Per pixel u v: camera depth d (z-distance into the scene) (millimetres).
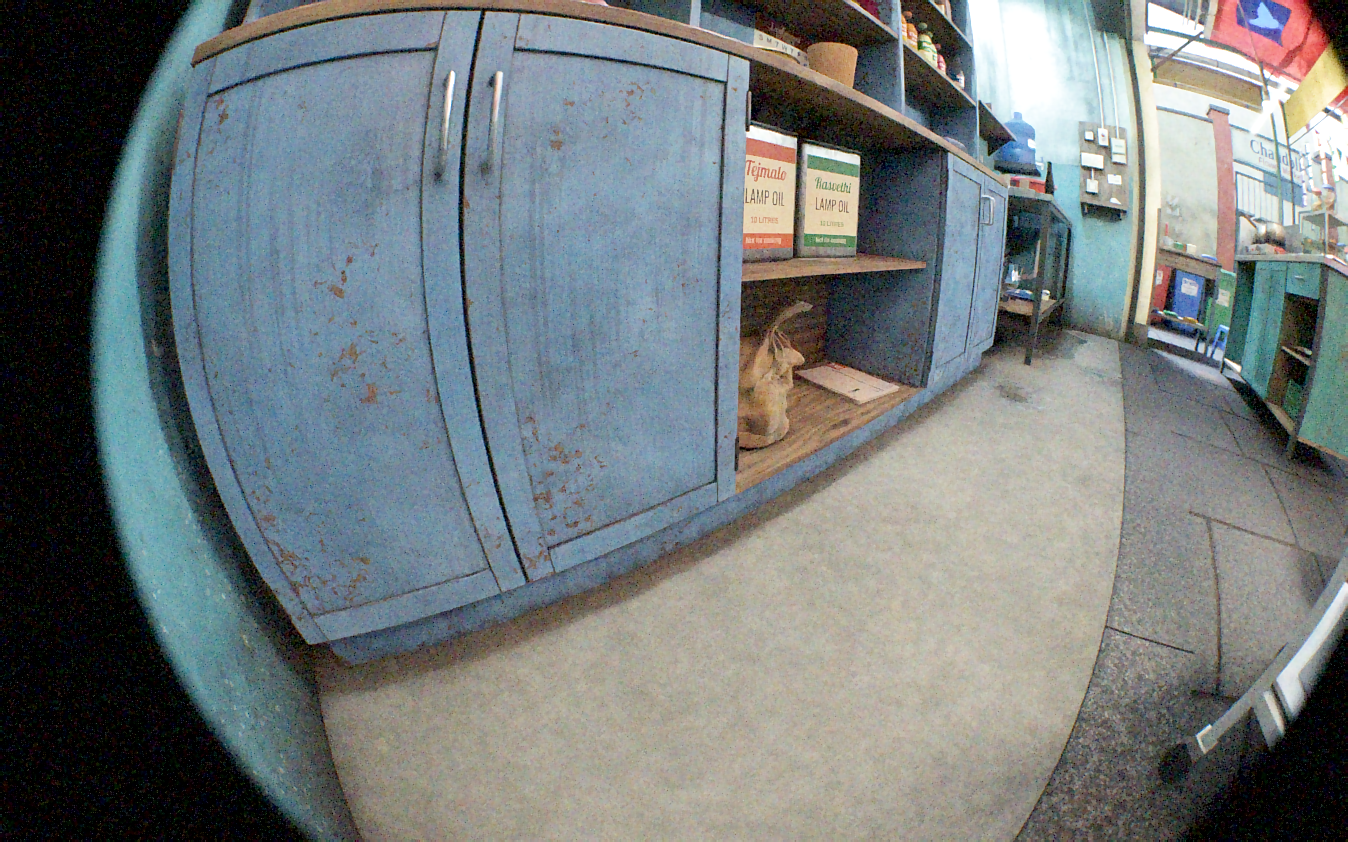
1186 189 3028
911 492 896
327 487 279
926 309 1173
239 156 143
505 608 493
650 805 265
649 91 451
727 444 680
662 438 594
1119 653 368
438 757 237
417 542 363
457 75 292
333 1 152
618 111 433
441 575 388
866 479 952
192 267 123
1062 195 2588
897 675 454
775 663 490
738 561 697
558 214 422
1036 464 971
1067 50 2145
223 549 158
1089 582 544
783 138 781
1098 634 425
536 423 458
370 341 306
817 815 259
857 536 762
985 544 705
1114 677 330
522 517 458
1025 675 403
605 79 409
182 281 112
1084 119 2264
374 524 323
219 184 131
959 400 1400
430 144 299
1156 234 2067
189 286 122
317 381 266
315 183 225
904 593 611
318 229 240
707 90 504
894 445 1105
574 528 520
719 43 489
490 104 328
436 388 366
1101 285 2503
